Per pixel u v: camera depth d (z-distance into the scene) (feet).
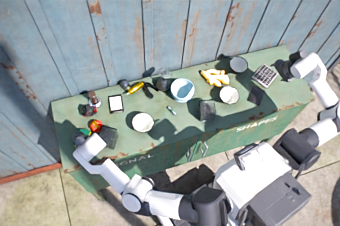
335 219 8.048
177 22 4.530
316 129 4.097
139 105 5.322
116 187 3.928
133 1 3.883
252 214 3.587
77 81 5.027
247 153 3.440
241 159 3.426
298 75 4.393
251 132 6.242
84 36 4.155
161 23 4.437
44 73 4.560
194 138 5.388
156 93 5.438
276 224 3.364
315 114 9.305
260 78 5.671
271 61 5.890
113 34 4.314
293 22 5.469
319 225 7.959
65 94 5.244
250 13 4.883
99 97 5.332
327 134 4.133
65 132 5.033
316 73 4.498
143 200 3.852
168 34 4.716
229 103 5.255
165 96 5.426
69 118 5.137
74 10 3.692
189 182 8.212
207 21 4.730
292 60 4.576
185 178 8.248
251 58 5.884
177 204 3.651
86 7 3.714
